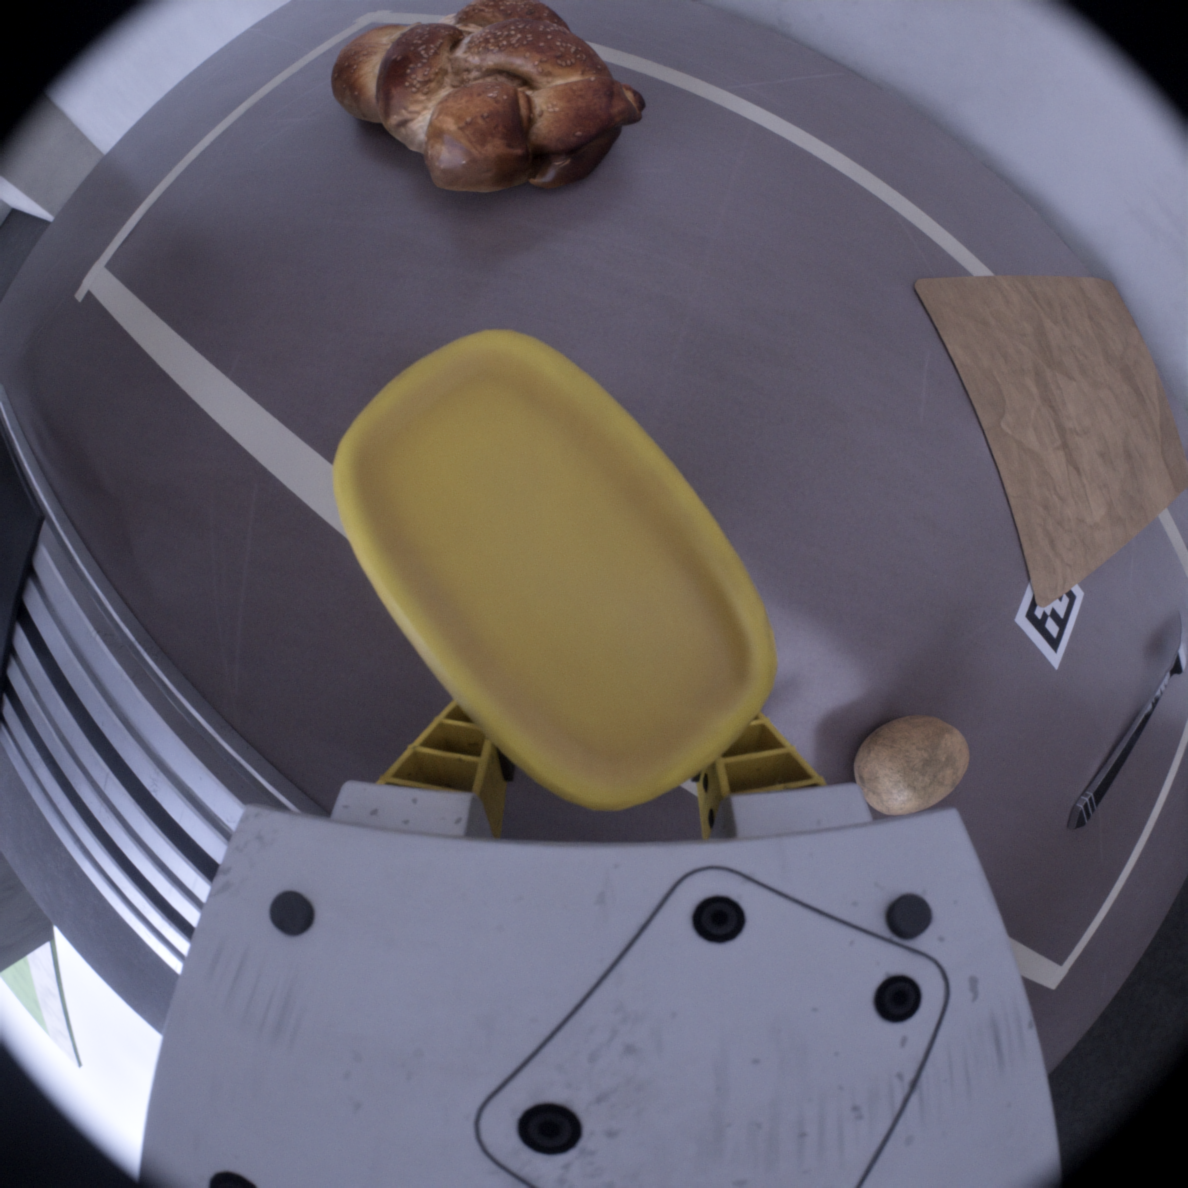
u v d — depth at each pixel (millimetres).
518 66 154
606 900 53
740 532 209
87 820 156
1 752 914
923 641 212
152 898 157
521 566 62
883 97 223
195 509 199
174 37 294
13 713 150
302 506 202
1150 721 222
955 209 222
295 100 204
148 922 156
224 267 201
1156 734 223
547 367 61
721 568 61
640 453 62
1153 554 224
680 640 62
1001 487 217
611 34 215
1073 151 187
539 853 59
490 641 61
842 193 217
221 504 200
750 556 209
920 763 166
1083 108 136
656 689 62
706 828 98
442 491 61
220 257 201
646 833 205
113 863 153
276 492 201
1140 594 223
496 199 208
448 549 61
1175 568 226
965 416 216
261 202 202
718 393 210
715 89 216
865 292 215
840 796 80
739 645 62
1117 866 220
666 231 211
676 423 209
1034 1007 215
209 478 199
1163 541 226
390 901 51
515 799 203
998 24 119
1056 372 220
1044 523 216
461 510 61
